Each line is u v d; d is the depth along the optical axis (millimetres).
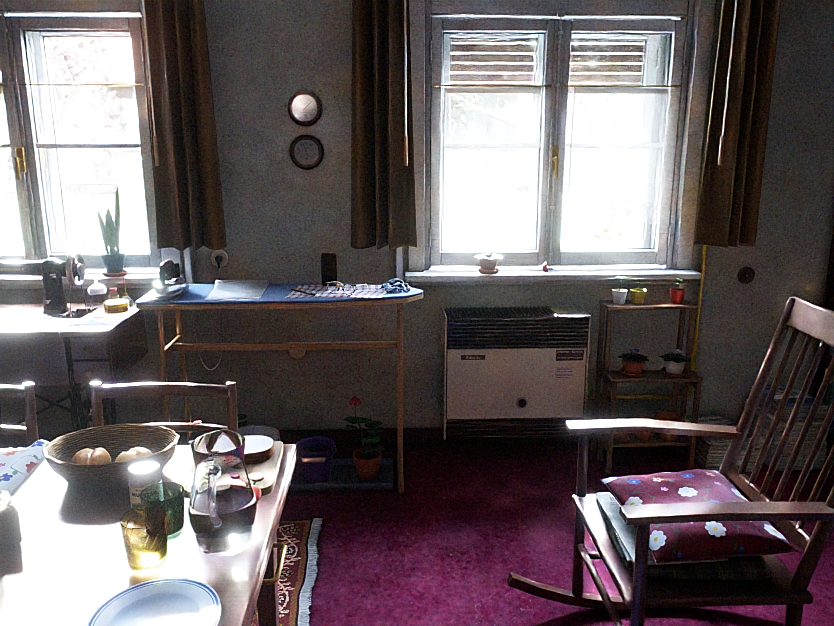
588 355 3176
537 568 2492
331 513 2860
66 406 3391
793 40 3120
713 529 1748
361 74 2846
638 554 1643
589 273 3251
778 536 1745
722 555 1718
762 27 2898
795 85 3167
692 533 1734
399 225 3034
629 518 1601
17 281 3143
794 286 3389
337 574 2458
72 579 1183
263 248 3248
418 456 3375
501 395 3204
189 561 1234
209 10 3000
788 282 3383
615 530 1877
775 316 3421
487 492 3030
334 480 3133
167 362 3359
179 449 1681
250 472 1525
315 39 3044
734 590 1715
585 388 3214
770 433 1968
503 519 2814
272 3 3003
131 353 2969
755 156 2995
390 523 2785
